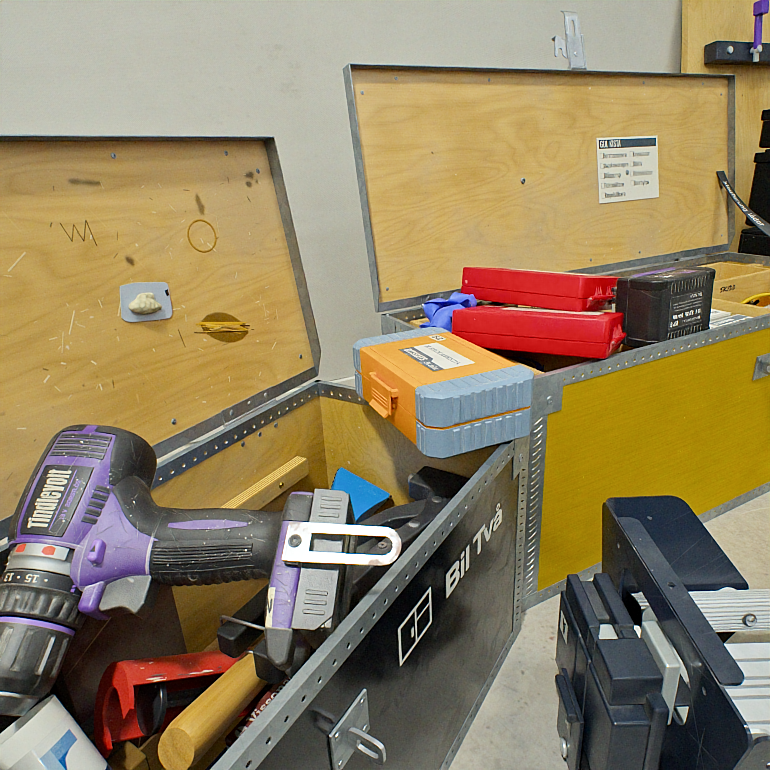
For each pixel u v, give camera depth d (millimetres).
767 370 730
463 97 821
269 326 601
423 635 397
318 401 662
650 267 1033
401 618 362
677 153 1037
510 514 530
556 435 589
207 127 948
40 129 853
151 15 868
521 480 541
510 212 886
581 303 647
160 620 469
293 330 632
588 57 1221
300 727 282
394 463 635
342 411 650
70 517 341
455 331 647
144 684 390
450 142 822
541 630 626
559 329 590
